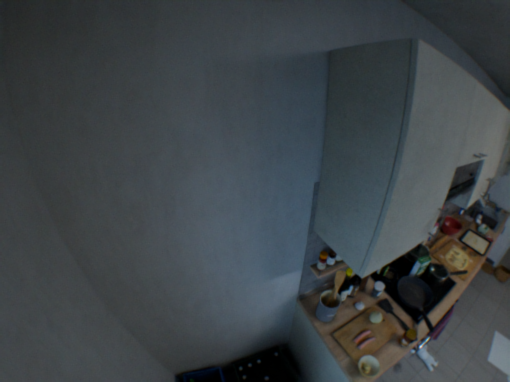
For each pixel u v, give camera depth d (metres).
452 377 1.021
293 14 0.483
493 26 0.435
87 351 0.427
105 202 0.519
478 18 0.441
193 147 0.562
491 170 1.045
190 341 0.975
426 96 0.382
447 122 0.469
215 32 0.442
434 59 0.344
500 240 1.946
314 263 1.026
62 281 0.439
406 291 1.076
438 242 1.392
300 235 0.896
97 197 0.502
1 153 0.265
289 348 1.456
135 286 0.683
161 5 0.359
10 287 0.238
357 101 0.523
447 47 0.770
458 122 0.502
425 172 0.517
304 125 0.667
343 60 0.525
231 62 0.495
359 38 0.587
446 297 0.978
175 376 1.135
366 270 0.618
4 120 0.268
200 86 0.496
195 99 0.506
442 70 0.370
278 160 0.688
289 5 0.466
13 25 0.204
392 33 0.620
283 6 0.462
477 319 1.429
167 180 0.573
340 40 0.569
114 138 0.462
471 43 0.697
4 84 0.248
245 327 1.095
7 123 0.279
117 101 0.426
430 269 1.108
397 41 0.350
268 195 0.735
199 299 0.841
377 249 0.581
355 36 0.579
